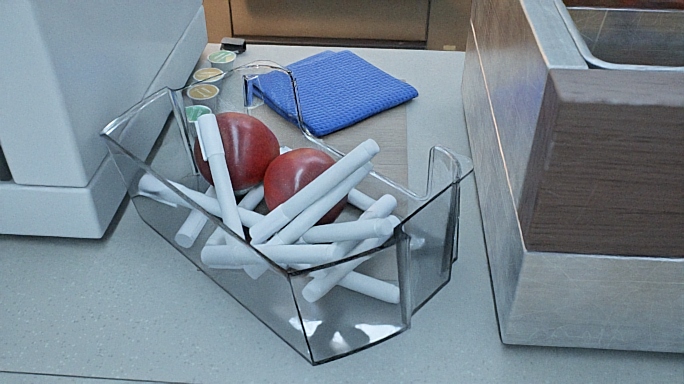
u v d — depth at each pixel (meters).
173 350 0.500
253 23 1.966
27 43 0.466
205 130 0.578
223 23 1.973
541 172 0.395
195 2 0.838
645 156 0.378
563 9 0.461
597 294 0.448
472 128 0.688
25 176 0.542
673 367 0.488
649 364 0.490
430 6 1.896
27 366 0.487
